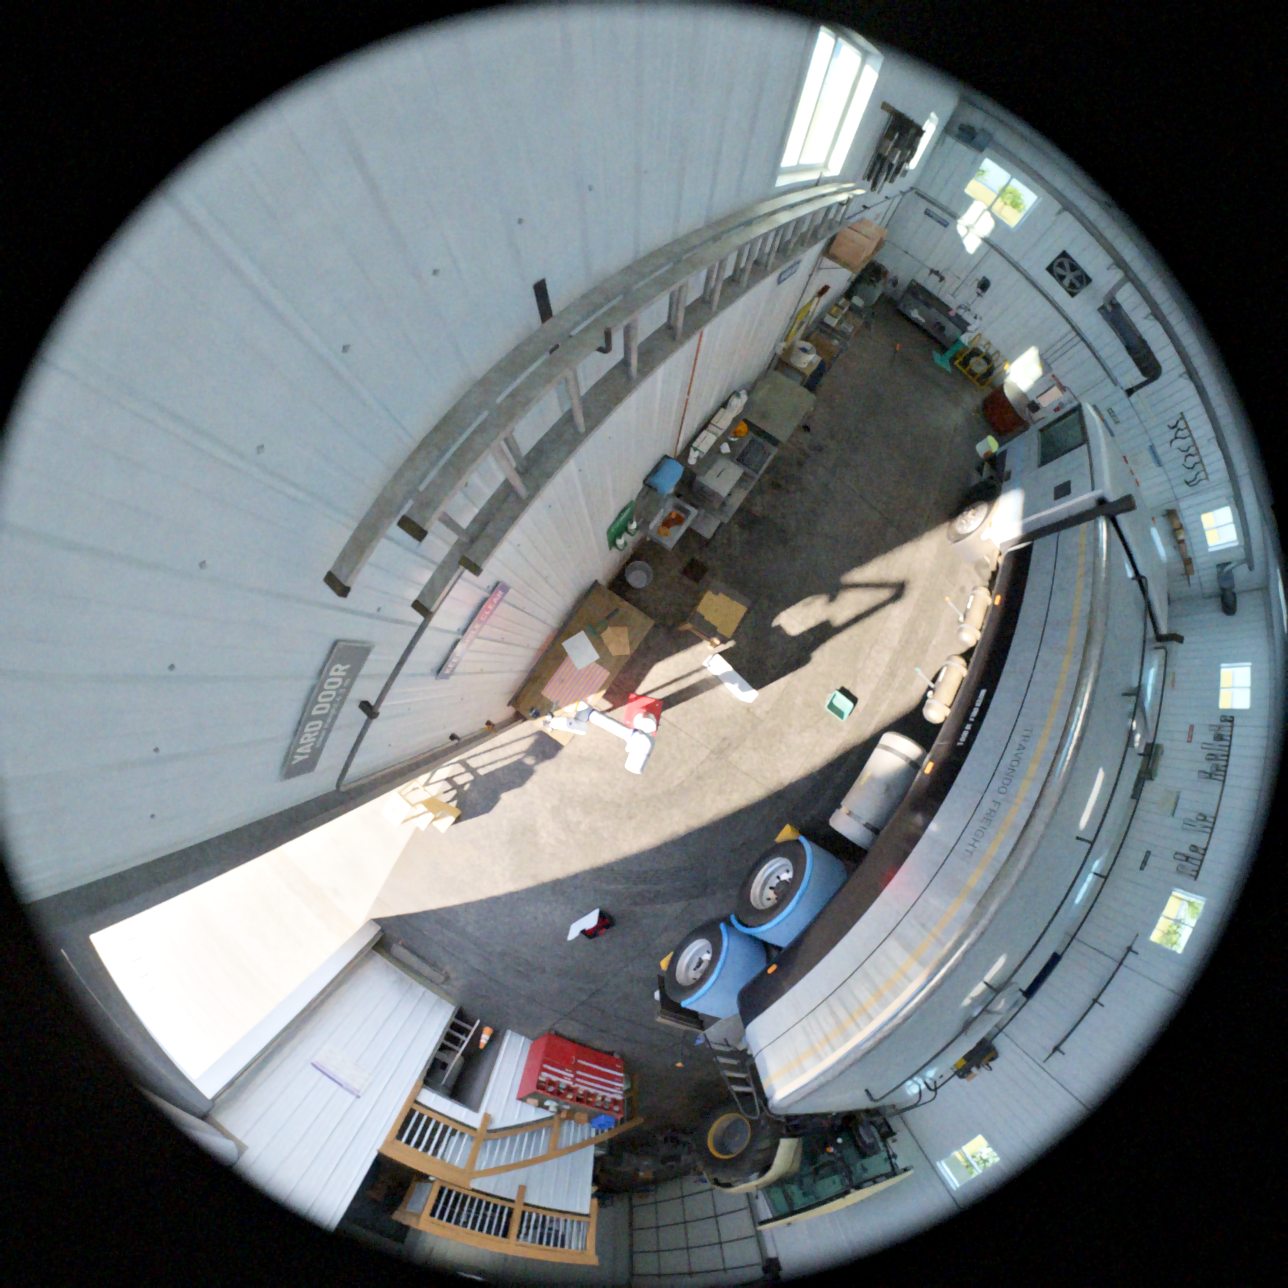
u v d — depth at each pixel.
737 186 0.643
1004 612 2.470
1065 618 1.672
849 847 4.003
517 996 3.867
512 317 0.656
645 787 4.065
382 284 0.345
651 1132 3.534
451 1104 1.925
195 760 0.468
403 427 0.649
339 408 0.477
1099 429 1.292
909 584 4.193
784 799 4.049
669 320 1.073
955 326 3.918
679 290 0.845
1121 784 1.108
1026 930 1.074
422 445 0.679
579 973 3.905
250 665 0.594
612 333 0.741
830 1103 1.029
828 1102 1.028
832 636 4.155
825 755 4.077
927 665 4.133
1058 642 1.687
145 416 0.135
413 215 0.263
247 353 0.238
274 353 0.283
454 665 1.726
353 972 3.127
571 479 1.626
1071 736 1.279
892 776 3.089
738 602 3.486
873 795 3.123
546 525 1.734
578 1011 3.853
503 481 1.083
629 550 3.972
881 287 3.945
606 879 3.998
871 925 1.977
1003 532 2.851
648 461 2.435
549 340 0.694
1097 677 1.243
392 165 0.144
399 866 3.990
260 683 0.630
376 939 3.712
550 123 0.198
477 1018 3.820
